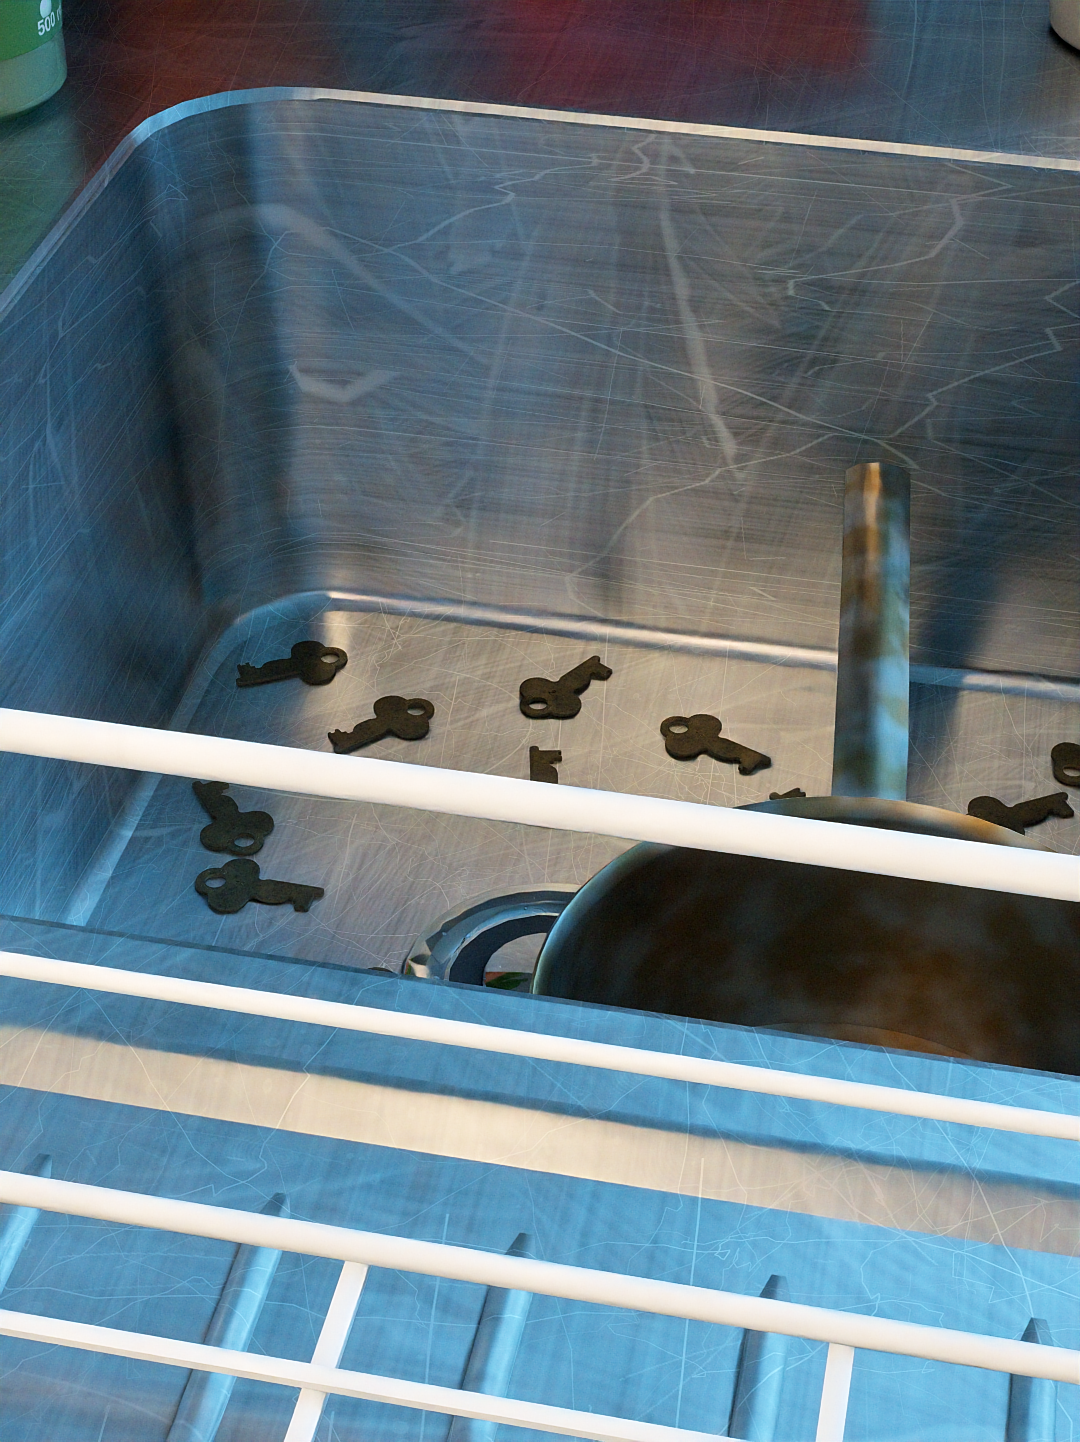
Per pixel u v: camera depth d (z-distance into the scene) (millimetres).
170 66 821
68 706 765
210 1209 410
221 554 883
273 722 858
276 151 820
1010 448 830
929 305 807
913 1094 366
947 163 779
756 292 817
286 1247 407
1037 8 867
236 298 842
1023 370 813
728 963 717
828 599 876
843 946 719
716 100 804
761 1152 451
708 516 867
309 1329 425
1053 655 871
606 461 863
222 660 886
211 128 808
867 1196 446
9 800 727
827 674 884
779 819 342
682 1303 397
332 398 870
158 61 824
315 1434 382
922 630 876
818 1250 440
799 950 720
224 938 773
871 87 814
